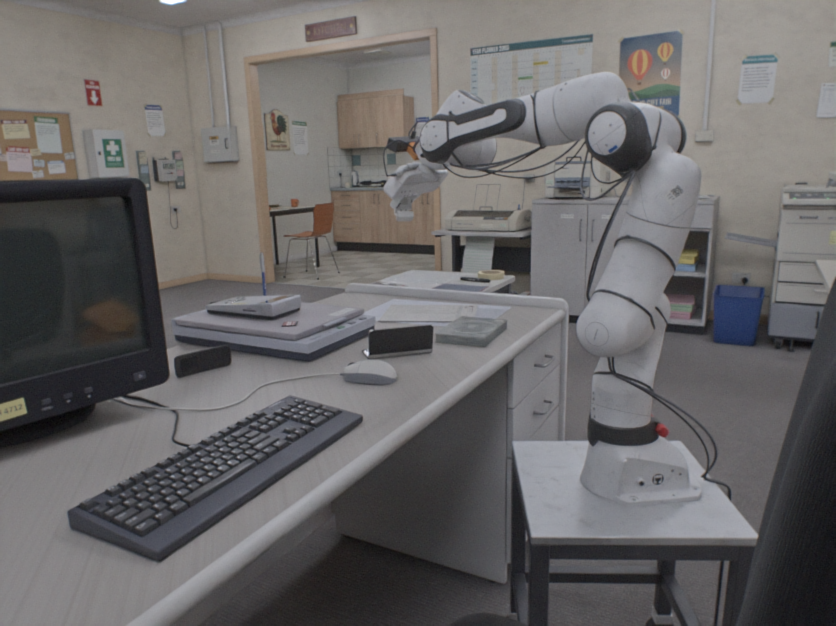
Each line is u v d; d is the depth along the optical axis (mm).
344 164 9103
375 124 8574
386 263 7749
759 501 2124
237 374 1394
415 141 1493
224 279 6898
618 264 1083
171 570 707
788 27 3948
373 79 8802
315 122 8451
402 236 8472
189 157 6660
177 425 1111
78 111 5537
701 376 3372
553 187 4231
